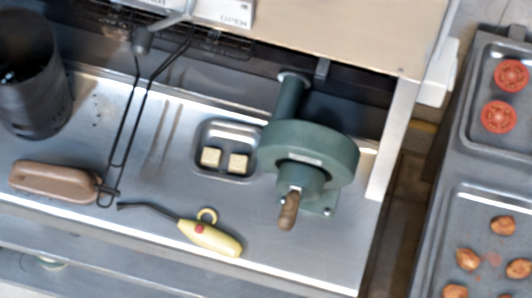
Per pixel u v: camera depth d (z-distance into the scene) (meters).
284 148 2.080
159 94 2.356
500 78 2.515
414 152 3.338
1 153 2.320
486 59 2.556
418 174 3.328
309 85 2.303
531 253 2.436
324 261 2.267
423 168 3.253
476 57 2.527
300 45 1.815
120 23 2.290
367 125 2.316
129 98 2.206
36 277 3.128
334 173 2.112
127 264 2.760
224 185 2.308
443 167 2.488
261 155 2.127
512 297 2.386
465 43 2.727
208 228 2.252
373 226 2.288
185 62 2.349
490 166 2.490
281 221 2.012
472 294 2.410
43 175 2.223
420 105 3.072
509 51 2.546
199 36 2.234
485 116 2.490
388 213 3.295
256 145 2.327
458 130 2.512
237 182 2.288
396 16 1.659
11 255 3.144
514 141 2.504
